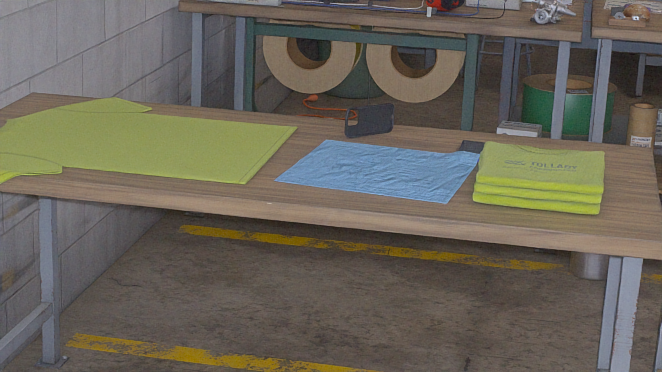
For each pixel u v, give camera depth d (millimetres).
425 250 4882
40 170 2893
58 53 3917
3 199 3630
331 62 5786
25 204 3784
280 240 4920
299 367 3852
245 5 4831
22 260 3802
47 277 3709
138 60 4647
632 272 2705
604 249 2651
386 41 5629
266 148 3147
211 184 2864
